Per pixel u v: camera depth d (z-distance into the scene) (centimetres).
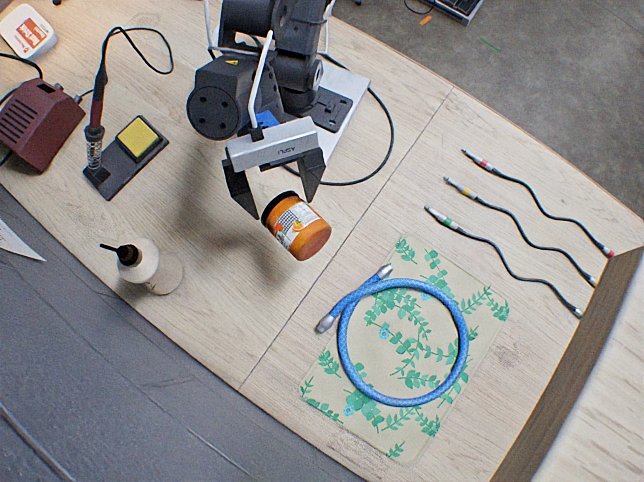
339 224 74.9
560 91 187.2
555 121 183.0
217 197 75.8
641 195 175.4
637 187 176.3
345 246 74.0
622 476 8.0
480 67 188.9
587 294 72.5
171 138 78.5
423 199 76.2
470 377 68.7
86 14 86.7
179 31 84.8
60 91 72.6
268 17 41.9
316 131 42.4
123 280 72.1
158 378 46.1
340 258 73.5
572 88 188.0
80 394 28.4
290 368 69.1
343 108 77.3
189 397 47.7
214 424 44.6
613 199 77.0
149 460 26.8
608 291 10.1
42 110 69.1
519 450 9.4
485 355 69.9
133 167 75.8
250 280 72.4
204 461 33.3
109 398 31.6
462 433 66.8
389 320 70.8
